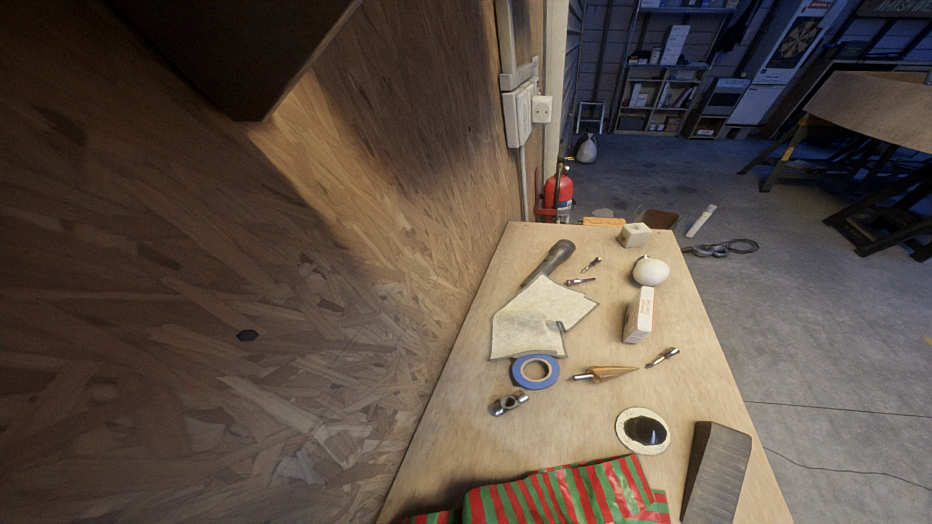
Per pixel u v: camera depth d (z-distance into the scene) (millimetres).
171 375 87
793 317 1403
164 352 85
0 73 56
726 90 3228
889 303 1489
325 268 139
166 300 84
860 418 1033
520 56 485
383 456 216
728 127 3669
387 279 191
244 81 79
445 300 297
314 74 121
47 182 62
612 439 260
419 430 263
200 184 88
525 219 727
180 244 85
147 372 82
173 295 85
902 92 1450
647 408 282
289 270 121
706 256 1753
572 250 443
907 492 866
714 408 283
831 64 3000
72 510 72
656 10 2937
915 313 1437
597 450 253
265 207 108
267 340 115
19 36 57
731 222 2116
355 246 158
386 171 175
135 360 79
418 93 199
